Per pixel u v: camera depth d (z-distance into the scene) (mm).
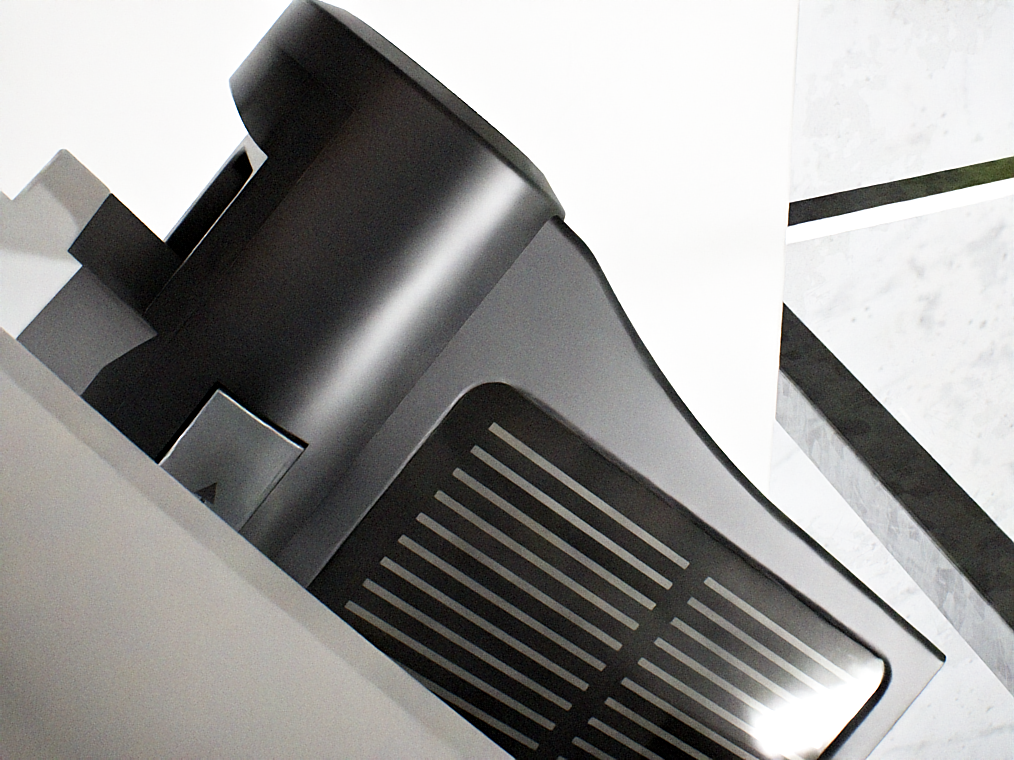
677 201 343
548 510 124
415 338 113
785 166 350
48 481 66
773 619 136
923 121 1542
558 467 123
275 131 109
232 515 109
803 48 1451
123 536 67
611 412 123
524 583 125
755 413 378
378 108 108
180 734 60
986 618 597
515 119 319
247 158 125
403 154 108
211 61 289
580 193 333
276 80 111
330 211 108
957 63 1527
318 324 109
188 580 69
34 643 57
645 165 336
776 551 133
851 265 1586
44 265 102
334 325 109
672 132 335
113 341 108
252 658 68
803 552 134
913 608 1863
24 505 63
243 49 291
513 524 123
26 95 278
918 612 1870
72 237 107
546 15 312
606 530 126
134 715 59
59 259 103
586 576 127
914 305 1644
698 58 329
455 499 120
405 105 108
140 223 119
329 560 118
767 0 329
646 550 128
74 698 57
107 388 108
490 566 123
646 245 345
